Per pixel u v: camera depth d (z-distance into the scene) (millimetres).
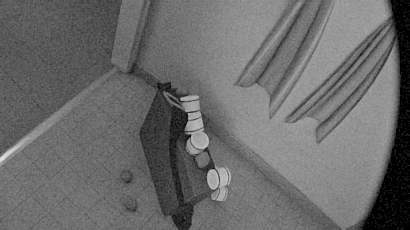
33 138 1165
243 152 1171
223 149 1216
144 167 1135
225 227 969
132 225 970
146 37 1273
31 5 1741
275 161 1054
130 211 1007
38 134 1180
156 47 1262
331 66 671
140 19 1189
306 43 686
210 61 1080
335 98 668
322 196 890
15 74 1375
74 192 1038
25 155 1113
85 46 1547
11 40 1524
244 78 945
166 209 962
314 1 593
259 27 837
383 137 543
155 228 966
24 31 1579
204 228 968
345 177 751
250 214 1004
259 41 864
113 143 1195
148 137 1111
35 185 1037
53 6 1752
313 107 762
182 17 1067
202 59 1106
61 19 1675
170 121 908
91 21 1689
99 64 1473
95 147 1174
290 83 793
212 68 1091
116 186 1071
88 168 1110
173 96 891
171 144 895
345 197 770
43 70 1410
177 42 1157
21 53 1469
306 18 642
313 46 665
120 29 1291
